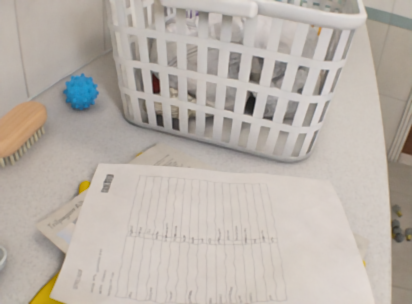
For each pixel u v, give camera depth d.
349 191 0.468
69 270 0.321
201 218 0.393
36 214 0.397
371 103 0.692
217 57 0.570
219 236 0.375
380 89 1.922
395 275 1.406
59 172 0.462
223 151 0.524
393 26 1.716
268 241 0.365
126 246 0.350
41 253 0.353
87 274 0.321
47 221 0.368
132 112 0.589
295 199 0.425
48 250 0.357
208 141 0.529
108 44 0.817
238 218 0.396
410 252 1.512
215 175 0.456
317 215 0.403
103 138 0.531
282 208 0.410
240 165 0.500
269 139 0.491
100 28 0.768
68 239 0.352
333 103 0.675
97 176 0.435
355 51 0.956
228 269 0.340
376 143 0.571
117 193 0.410
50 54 0.638
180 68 0.471
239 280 0.329
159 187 0.425
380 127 0.615
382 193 0.467
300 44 0.397
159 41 0.457
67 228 0.363
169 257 0.349
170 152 0.488
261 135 0.558
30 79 0.605
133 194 0.411
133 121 0.558
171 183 0.433
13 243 0.358
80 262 0.331
